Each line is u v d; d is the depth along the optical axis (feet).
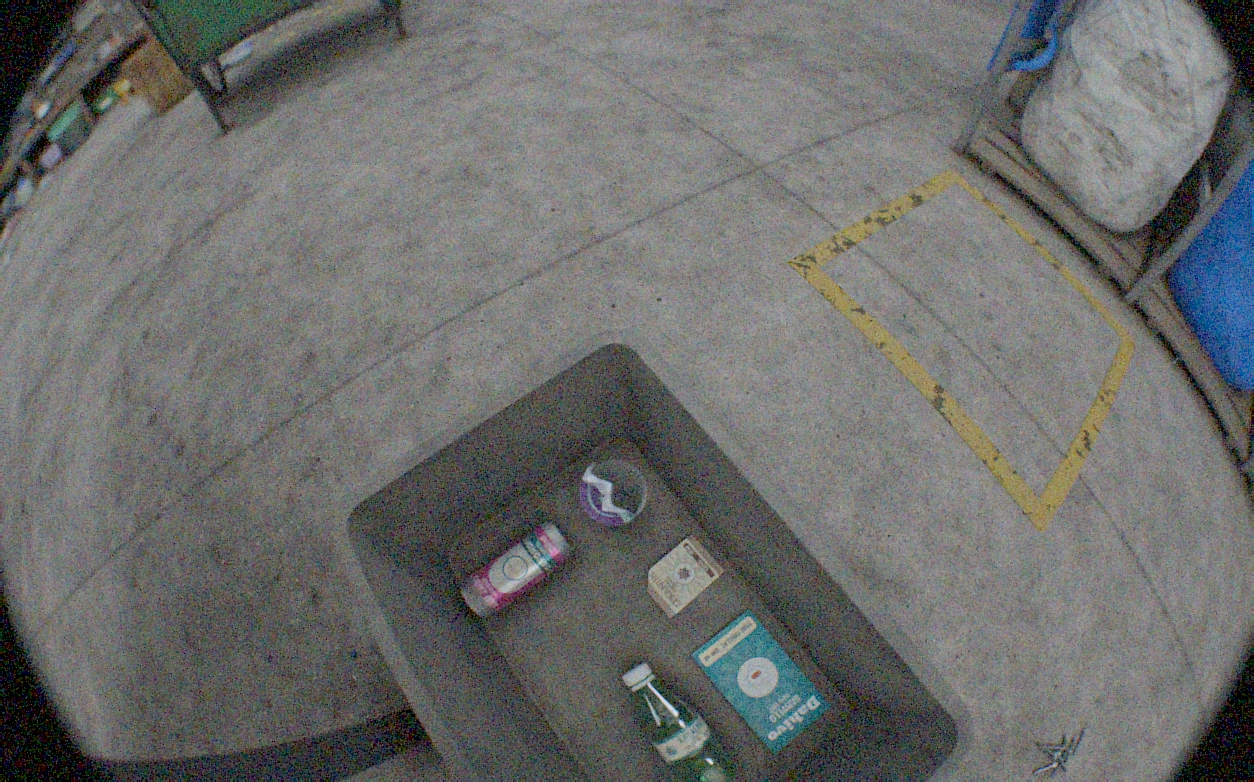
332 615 1.603
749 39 4.018
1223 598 1.184
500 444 1.552
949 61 4.095
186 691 1.321
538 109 3.334
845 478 1.858
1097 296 2.338
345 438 2.007
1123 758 0.962
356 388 2.141
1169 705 1.005
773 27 4.233
